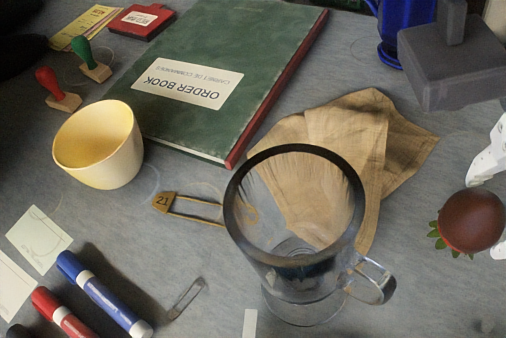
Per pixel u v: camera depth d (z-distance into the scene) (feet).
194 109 1.406
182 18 1.856
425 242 0.998
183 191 1.255
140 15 1.986
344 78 1.461
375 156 1.112
